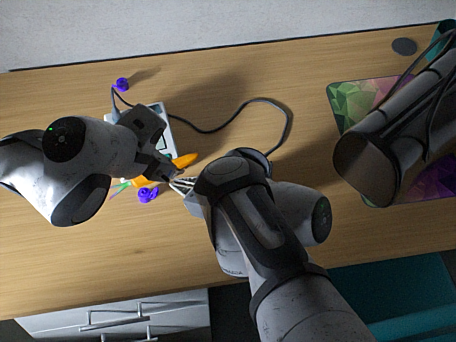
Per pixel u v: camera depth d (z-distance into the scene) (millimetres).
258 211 696
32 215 1239
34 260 1183
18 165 887
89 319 1251
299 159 1329
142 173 1000
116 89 1431
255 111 1402
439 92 1062
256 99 1414
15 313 1124
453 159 1336
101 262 1184
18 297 1141
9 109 1391
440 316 1039
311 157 1333
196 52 1503
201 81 1450
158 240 1213
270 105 1413
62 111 1391
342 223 1242
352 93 1437
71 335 1386
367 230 1234
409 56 1509
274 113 1400
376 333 1020
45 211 867
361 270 1464
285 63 1488
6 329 1843
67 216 865
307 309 594
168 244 1208
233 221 697
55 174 837
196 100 1417
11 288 1150
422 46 1529
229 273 821
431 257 1487
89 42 1444
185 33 1474
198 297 1315
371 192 1235
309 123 1385
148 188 1280
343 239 1222
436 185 1297
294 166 1318
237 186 739
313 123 1385
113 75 1455
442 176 1310
